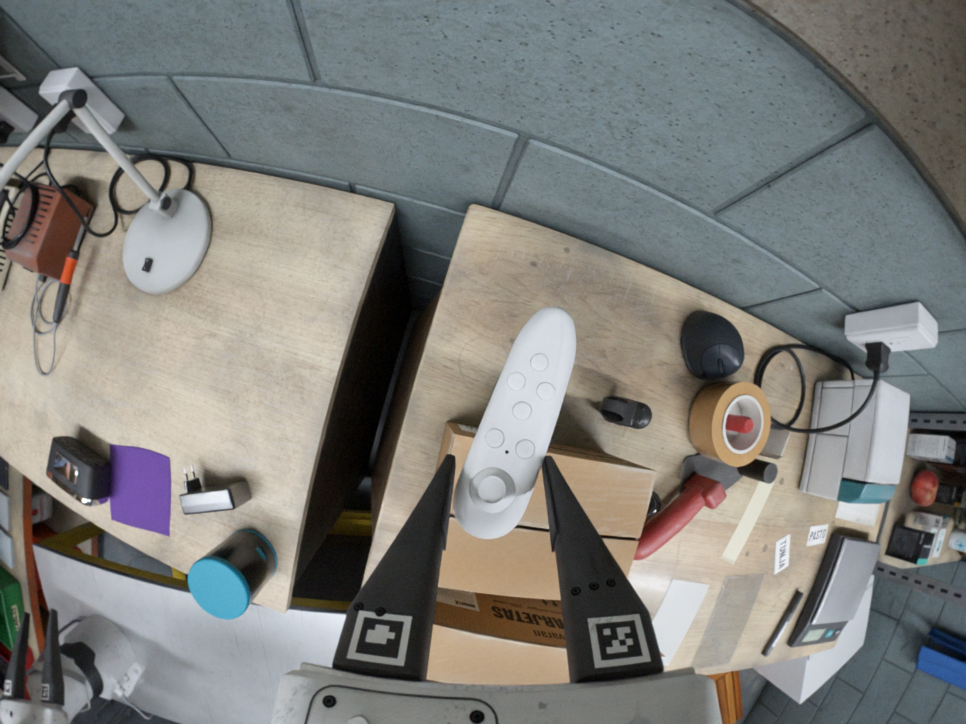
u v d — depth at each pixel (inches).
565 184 14.72
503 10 7.30
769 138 8.28
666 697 3.03
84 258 17.27
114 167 17.75
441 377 17.46
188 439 18.06
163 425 17.85
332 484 25.94
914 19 2.67
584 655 3.88
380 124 13.47
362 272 19.92
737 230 13.58
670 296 19.31
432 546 5.58
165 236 17.46
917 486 23.22
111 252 17.65
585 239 19.01
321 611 21.54
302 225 19.57
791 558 19.98
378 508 29.30
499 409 7.67
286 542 18.55
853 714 33.54
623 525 13.37
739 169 10.11
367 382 30.56
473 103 11.28
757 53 5.94
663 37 6.71
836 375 21.22
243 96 12.27
